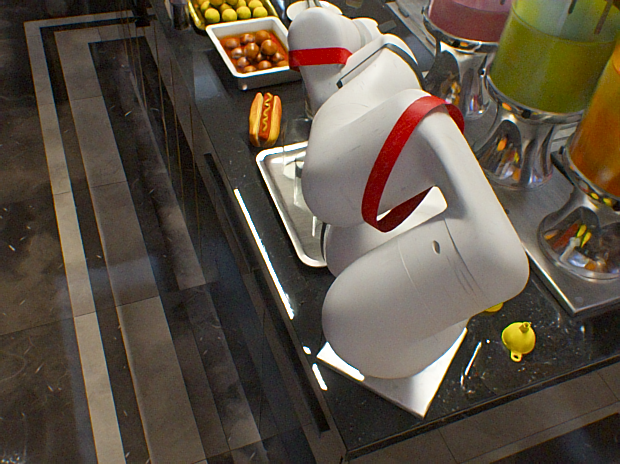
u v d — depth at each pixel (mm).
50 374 1915
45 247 2255
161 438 1804
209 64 1523
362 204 532
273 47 1487
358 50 844
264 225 1169
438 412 934
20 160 2558
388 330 492
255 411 1699
